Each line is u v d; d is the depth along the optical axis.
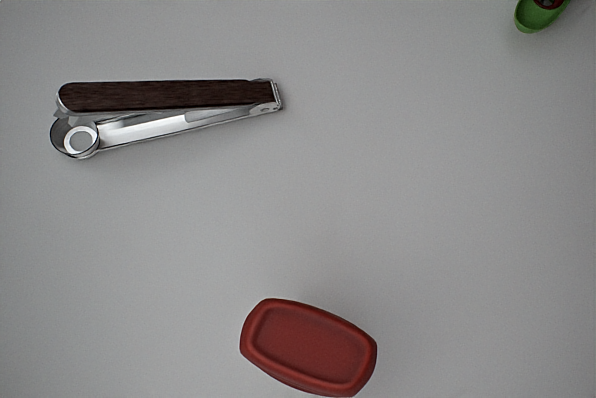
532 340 0.723
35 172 0.758
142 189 0.754
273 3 0.797
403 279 0.735
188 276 0.736
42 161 0.760
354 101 0.774
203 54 0.785
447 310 0.729
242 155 0.762
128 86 0.692
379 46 0.786
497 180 0.756
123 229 0.746
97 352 0.721
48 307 0.730
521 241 0.743
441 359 0.719
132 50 0.786
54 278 0.735
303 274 0.736
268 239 0.744
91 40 0.788
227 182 0.756
